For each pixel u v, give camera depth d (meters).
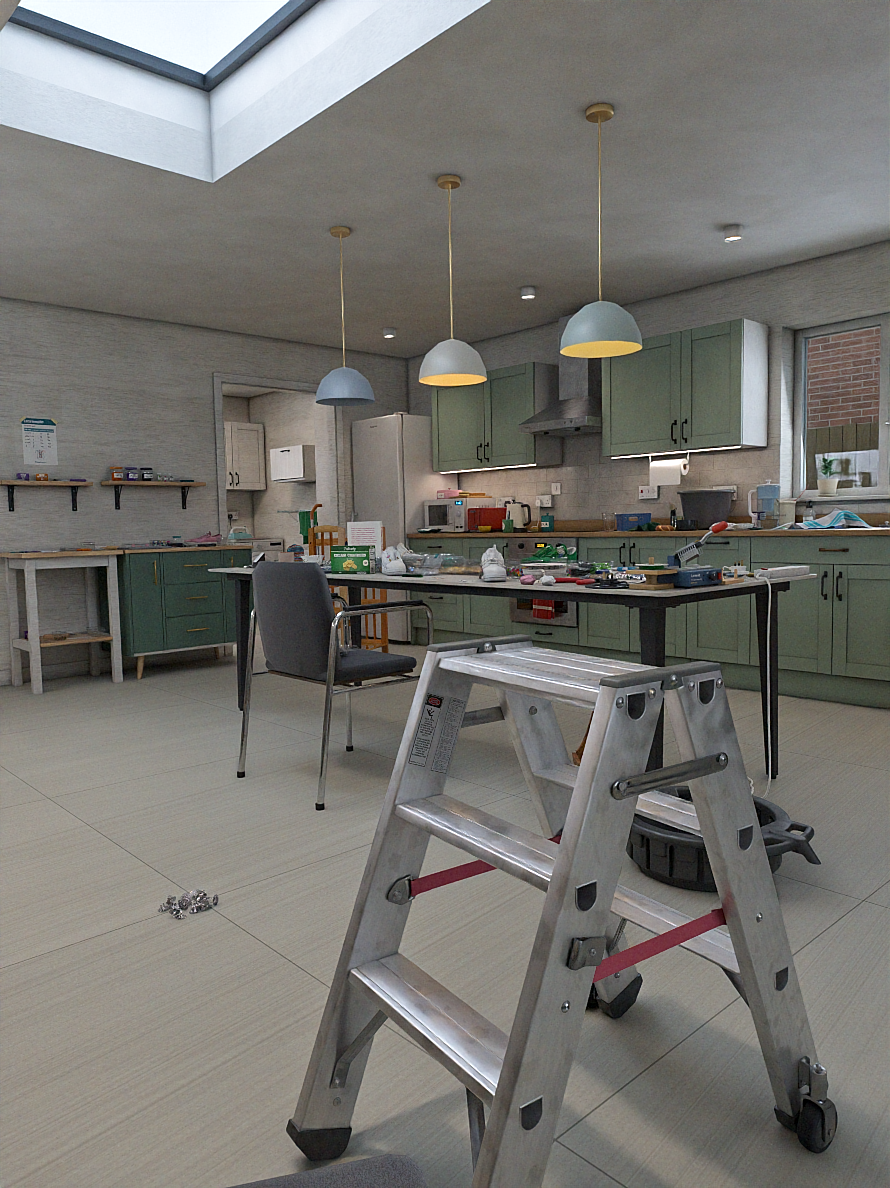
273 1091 1.460
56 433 5.577
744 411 4.946
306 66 3.077
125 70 3.364
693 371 5.139
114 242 4.357
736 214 4.143
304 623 2.995
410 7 2.653
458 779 3.224
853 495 4.960
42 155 3.336
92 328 5.702
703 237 4.471
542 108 3.042
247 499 9.666
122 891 2.284
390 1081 1.480
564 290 5.438
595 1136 1.337
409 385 7.557
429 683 1.356
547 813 1.518
